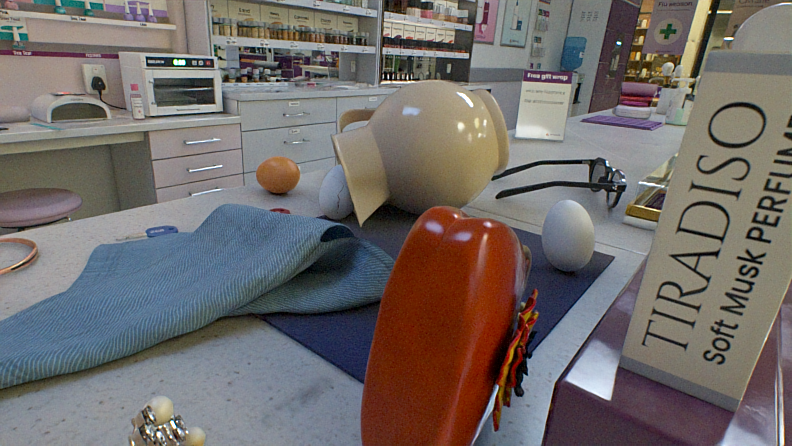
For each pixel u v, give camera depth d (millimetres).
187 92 2176
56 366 233
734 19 6843
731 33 6901
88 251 380
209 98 2147
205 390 236
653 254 144
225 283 281
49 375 233
